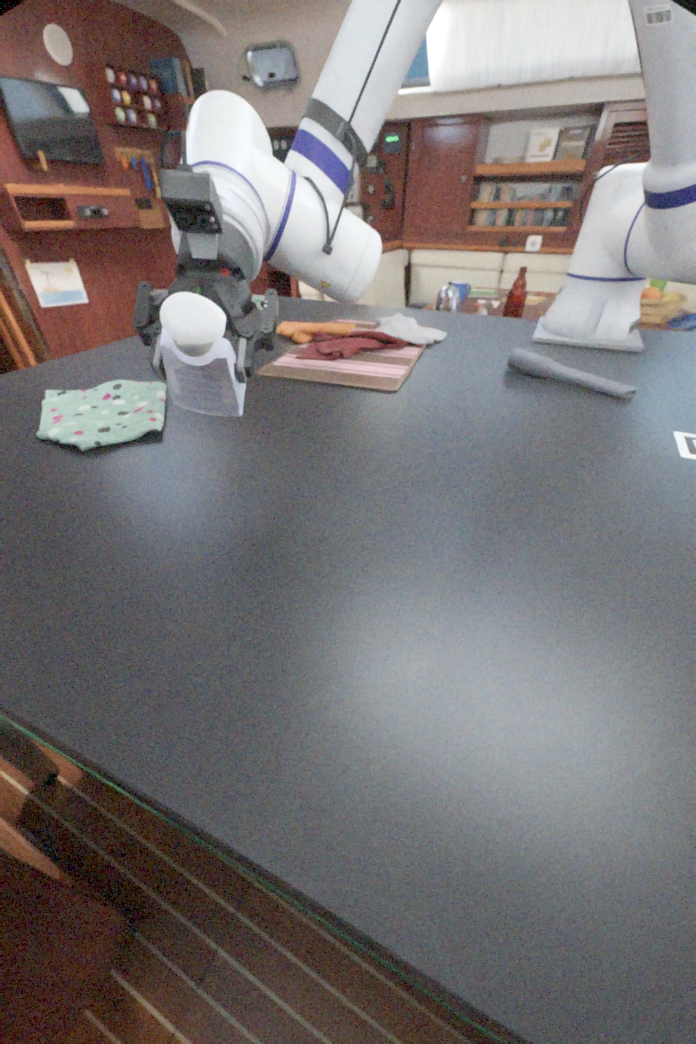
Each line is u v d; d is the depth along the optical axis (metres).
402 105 2.595
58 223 2.280
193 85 2.811
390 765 0.239
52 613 0.325
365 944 0.194
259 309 0.415
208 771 0.236
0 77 1.978
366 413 0.626
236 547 0.387
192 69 2.762
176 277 0.416
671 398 0.675
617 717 0.262
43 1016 0.655
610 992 0.174
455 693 0.274
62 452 0.529
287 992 0.771
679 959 0.181
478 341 0.943
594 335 0.897
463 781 0.233
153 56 2.640
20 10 1.997
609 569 0.366
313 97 0.565
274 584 0.350
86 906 0.671
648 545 0.391
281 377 0.742
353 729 0.255
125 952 0.811
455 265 2.921
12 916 0.545
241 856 0.207
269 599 0.337
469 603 0.335
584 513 0.430
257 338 0.398
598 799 0.227
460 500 0.448
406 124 2.778
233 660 0.293
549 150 2.577
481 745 0.248
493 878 0.201
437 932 0.186
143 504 0.441
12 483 0.472
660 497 0.454
